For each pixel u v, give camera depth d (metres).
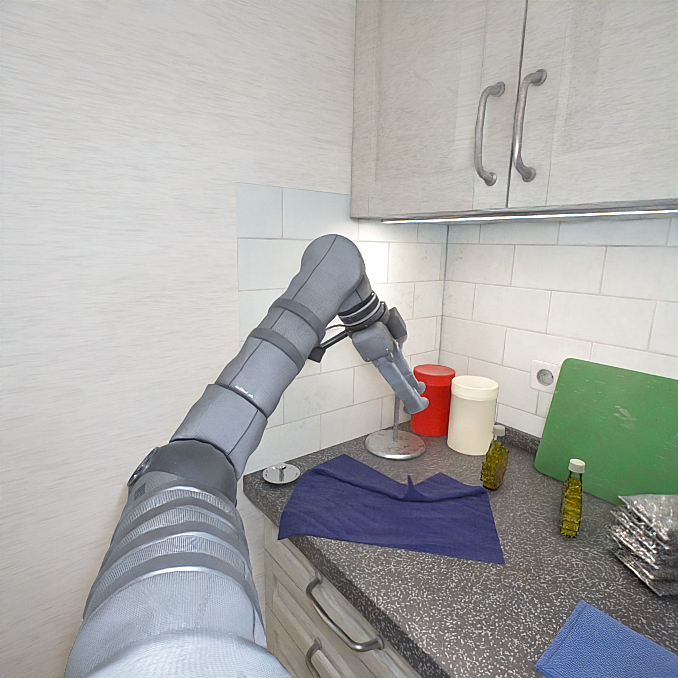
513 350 1.057
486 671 0.497
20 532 0.674
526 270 1.007
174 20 0.677
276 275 0.871
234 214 0.794
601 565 0.669
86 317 0.677
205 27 0.707
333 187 0.917
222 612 0.197
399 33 0.784
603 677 0.489
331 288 0.539
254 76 0.771
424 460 0.985
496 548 0.700
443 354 1.231
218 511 0.295
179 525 0.258
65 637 0.745
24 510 0.672
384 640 0.651
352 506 0.804
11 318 0.619
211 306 0.798
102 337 0.696
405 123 0.797
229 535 0.270
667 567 0.610
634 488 0.807
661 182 0.502
